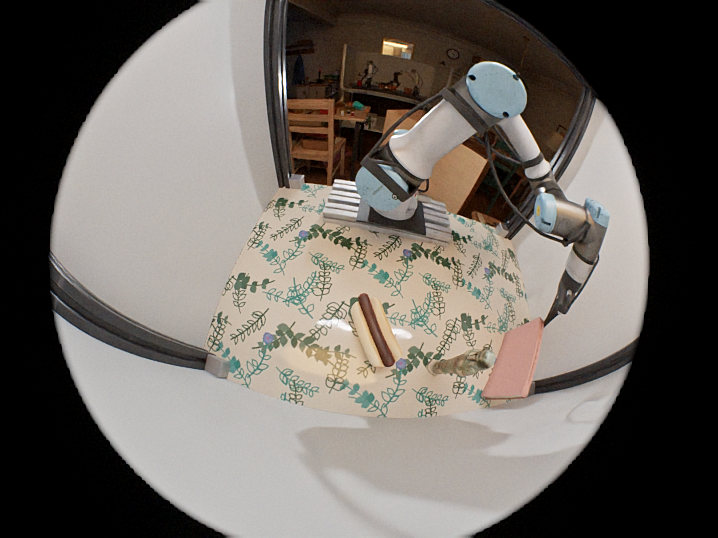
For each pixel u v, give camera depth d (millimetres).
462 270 473
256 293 395
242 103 260
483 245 533
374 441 152
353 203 514
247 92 254
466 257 498
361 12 1158
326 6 860
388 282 437
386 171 265
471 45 1252
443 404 293
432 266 471
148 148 113
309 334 362
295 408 252
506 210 2136
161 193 168
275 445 101
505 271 487
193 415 85
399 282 439
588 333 154
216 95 184
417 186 296
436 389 312
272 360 325
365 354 350
